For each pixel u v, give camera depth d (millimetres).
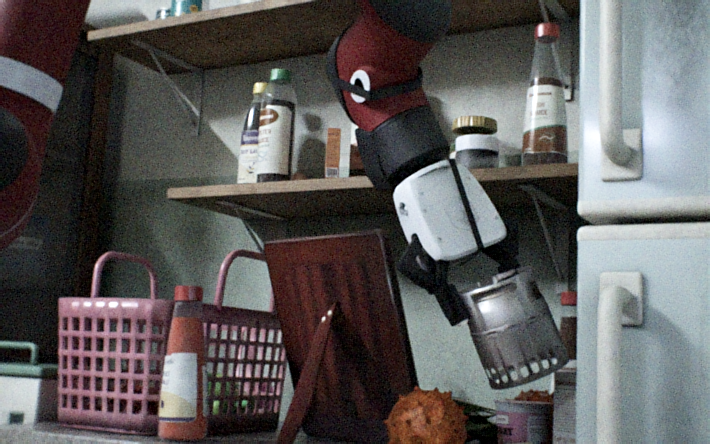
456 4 1390
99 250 1832
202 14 1512
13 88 937
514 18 1434
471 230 979
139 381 1384
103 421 1160
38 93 955
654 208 680
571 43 1413
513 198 1330
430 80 1529
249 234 1658
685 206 669
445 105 1507
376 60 964
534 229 1397
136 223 1796
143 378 1139
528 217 1405
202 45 1630
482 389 1395
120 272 1795
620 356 637
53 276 1788
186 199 1478
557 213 1378
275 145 1445
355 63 988
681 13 694
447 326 1440
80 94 1836
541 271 1381
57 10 972
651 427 655
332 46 1027
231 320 1235
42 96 960
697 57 683
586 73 723
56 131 1853
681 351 654
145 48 1650
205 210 1717
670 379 654
